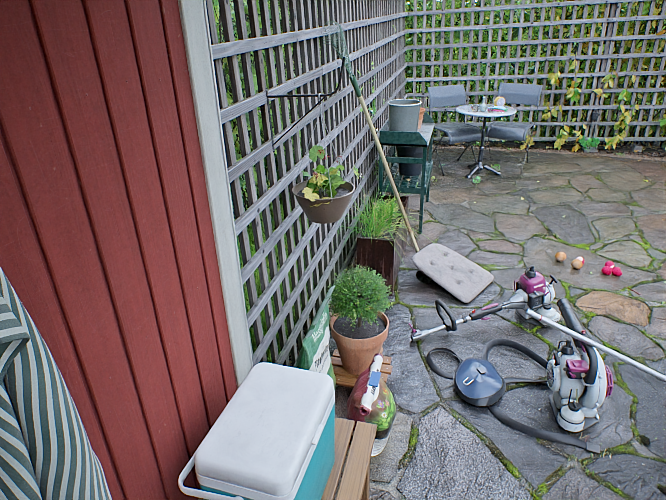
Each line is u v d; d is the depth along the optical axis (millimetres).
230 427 1326
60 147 908
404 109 3840
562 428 2275
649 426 2274
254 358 2016
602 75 5922
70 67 914
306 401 1406
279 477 1183
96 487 888
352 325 2386
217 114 1458
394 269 3318
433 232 4252
